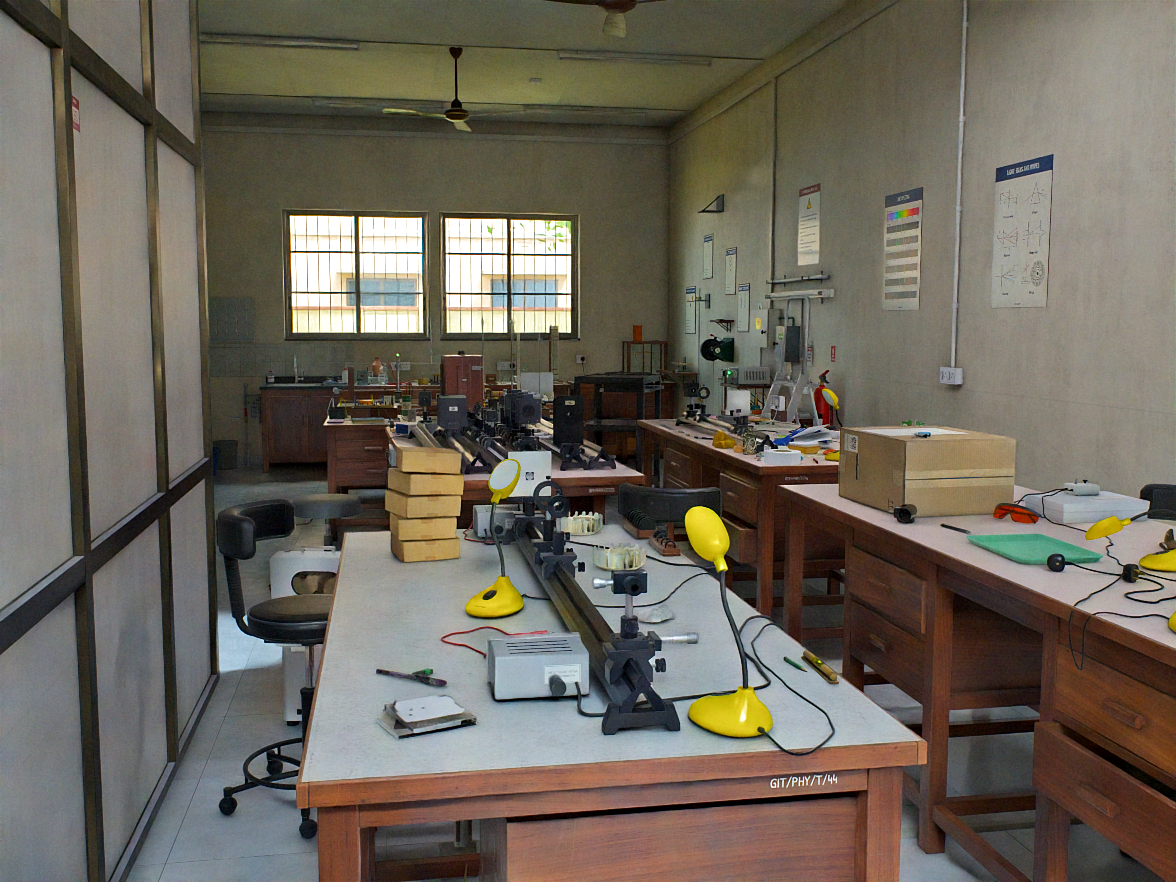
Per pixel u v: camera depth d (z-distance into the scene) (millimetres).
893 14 6871
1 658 2174
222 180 11516
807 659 2055
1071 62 5108
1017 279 5565
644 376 9322
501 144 11971
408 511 2873
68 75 2611
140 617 3392
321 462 11962
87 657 2710
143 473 3466
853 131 7481
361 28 8203
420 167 11848
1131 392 4733
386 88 10304
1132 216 4709
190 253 4372
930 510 3597
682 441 6113
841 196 7694
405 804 1565
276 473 11262
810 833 1719
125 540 3103
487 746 1644
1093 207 4966
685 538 7274
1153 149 4574
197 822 3402
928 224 6472
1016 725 3873
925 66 6478
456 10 7725
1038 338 5401
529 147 12026
